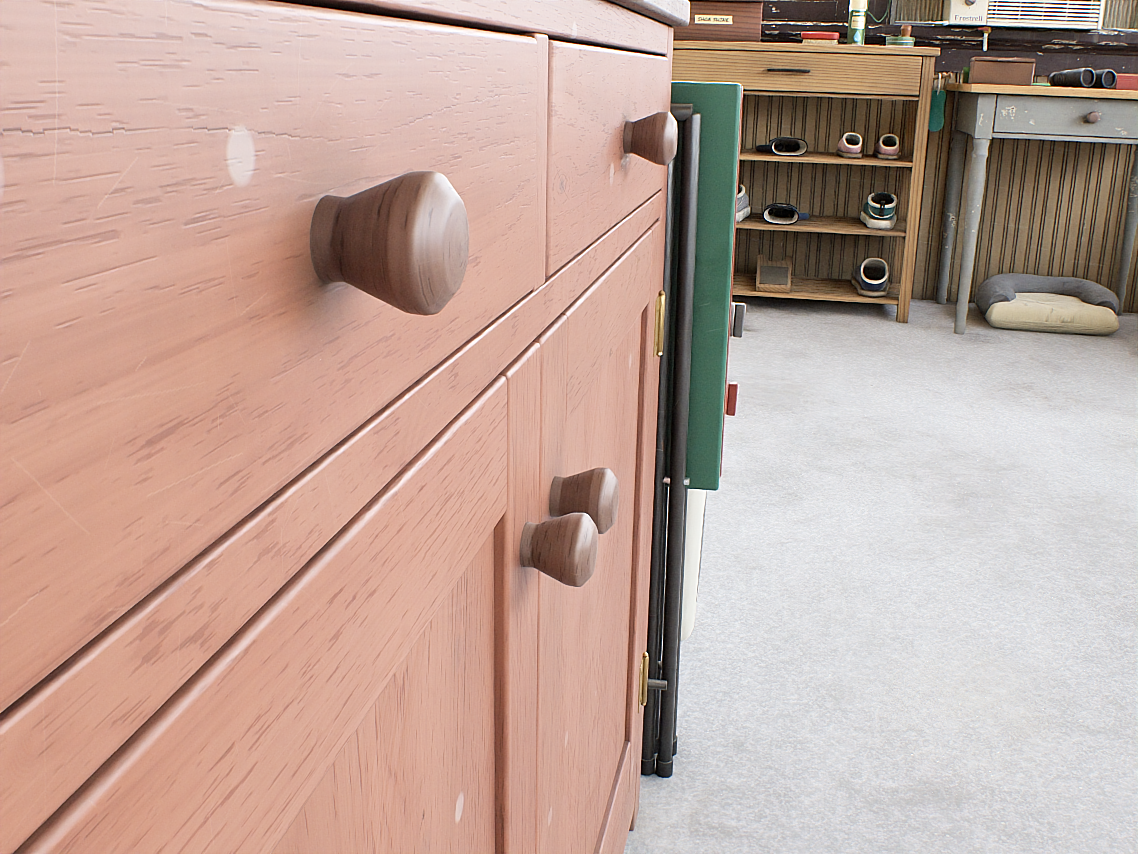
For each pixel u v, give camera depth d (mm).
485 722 487
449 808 438
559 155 516
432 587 372
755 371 2908
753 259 3986
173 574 214
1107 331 3391
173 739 211
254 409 234
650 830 1133
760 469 2187
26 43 155
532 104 457
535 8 454
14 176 155
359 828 336
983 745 1287
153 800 205
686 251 997
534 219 476
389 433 322
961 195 3786
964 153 3744
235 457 228
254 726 246
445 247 250
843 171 3837
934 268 3873
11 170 154
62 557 173
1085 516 1980
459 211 258
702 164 985
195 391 210
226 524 226
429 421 359
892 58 3298
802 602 1637
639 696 1056
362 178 283
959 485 2122
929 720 1338
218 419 219
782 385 2783
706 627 1558
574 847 773
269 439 243
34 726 171
